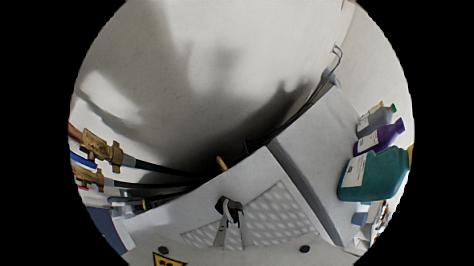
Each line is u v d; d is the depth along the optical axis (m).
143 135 0.161
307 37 0.184
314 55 0.299
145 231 0.089
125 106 0.088
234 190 0.187
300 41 0.195
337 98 0.349
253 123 0.551
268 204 0.172
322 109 0.298
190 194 0.177
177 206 0.158
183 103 0.188
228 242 0.125
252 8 0.079
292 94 0.555
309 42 0.210
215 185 0.191
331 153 0.221
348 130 0.262
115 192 0.140
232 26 0.105
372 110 0.178
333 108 0.308
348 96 0.532
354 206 0.118
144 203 0.204
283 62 0.257
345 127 0.267
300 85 0.511
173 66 0.113
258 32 0.134
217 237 0.052
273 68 0.261
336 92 0.375
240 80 0.237
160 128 0.190
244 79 0.241
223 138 0.470
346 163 0.197
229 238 0.131
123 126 0.104
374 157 0.080
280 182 0.193
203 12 0.062
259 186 0.192
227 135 0.470
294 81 0.419
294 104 0.796
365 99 0.355
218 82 0.203
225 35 0.116
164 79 0.119
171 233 0.116
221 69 0.178
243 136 0.631
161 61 0.092
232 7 0.069
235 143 0.649
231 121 0.386
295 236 0.124
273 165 0.212
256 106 0.408
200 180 0.968
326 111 0.295
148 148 0.199
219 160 0.310
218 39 0.118
